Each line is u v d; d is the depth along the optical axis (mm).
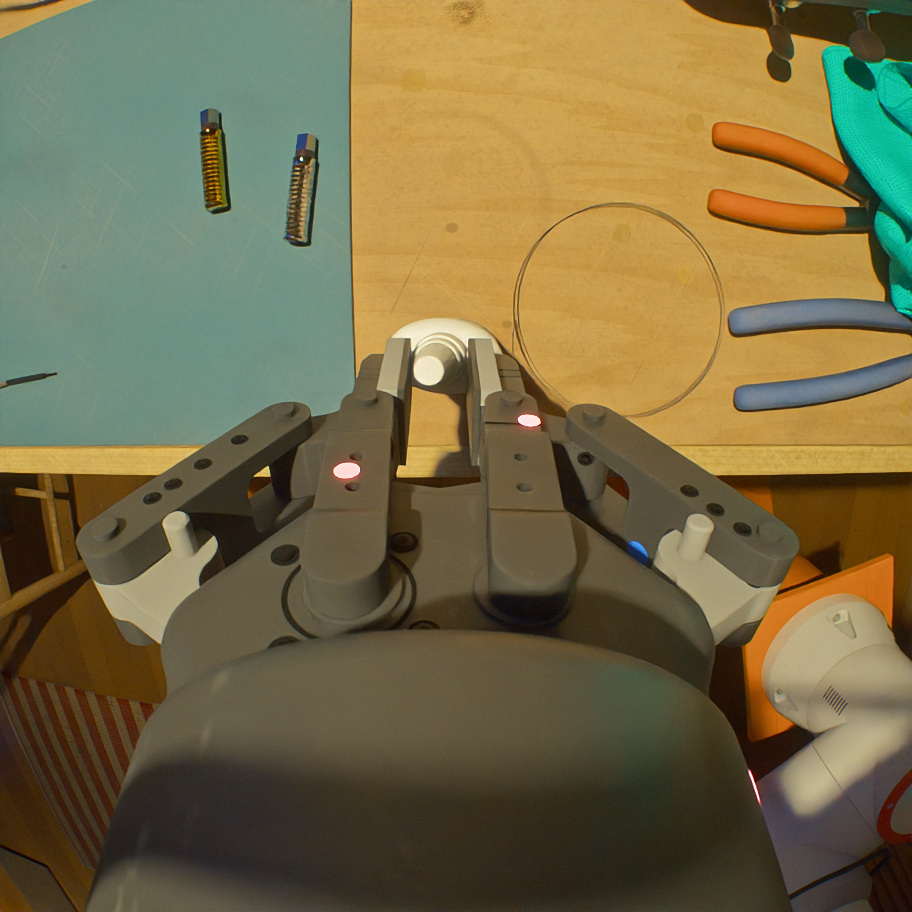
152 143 241
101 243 254
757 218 227
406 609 79
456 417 268
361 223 249
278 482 127
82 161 244
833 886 283
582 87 228
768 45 215
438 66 230
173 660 70
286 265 253
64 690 1444
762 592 90
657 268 246
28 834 1706
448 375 150
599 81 227
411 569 86
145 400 272
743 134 217
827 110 220
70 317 264
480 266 251
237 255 253
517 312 253
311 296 256
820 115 221
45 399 276
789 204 224
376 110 236
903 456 258
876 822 302
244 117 236
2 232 254
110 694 1434
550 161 238
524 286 252
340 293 255
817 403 255
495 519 83
